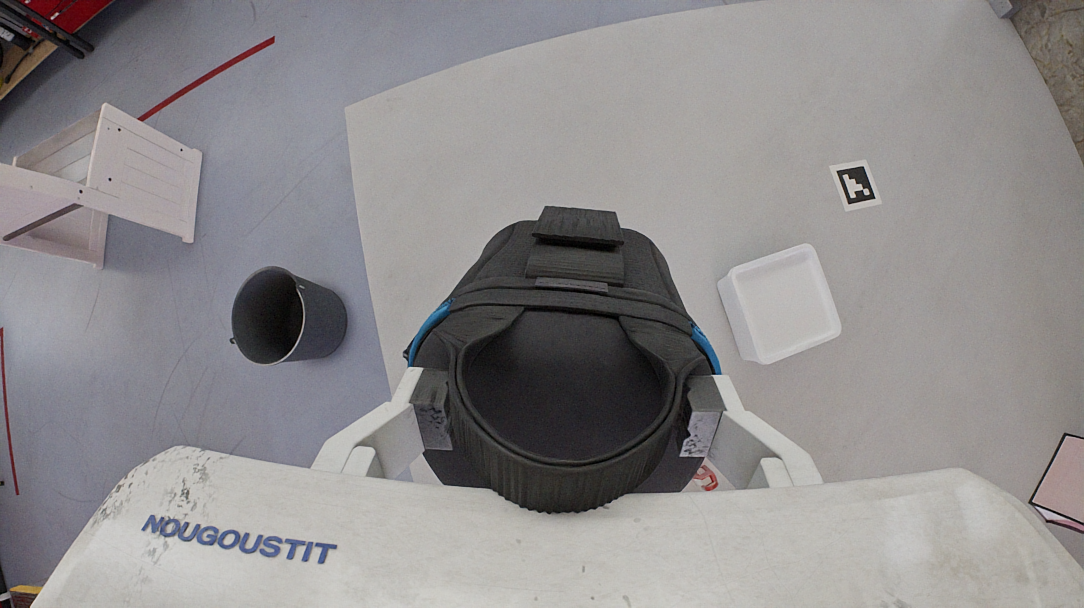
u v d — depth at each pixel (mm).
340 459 88
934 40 521
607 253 179
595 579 59
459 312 142
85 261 1463
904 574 52
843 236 512
